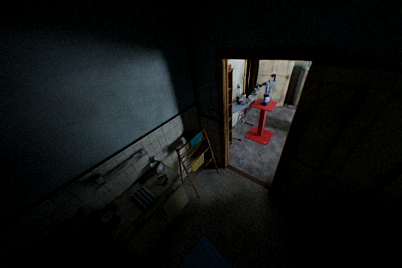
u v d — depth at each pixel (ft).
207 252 5.760
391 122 2.901
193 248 5.913
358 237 5.425
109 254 5.306
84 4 3.254
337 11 3.009
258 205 7.065
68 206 4.211
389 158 3.162
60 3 2.977
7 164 3.062
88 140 4.131
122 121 4.749
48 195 3.752
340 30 3.122
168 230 6.589
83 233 4.641
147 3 4.279
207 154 9.750
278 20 3.683
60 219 4.148
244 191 7.733
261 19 3.894
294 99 13.865
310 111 4.010
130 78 4.539
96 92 3.936
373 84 2.843
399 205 4.193
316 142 4.285
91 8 3.364
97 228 5.172
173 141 7.017
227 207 7.145
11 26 2.609
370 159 3.437
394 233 4.719
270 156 9.532
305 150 4.687
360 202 3.831
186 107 7.061
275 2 3.535
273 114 13.743
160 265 5.618
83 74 3.606
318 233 5.817
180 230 6.537
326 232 5.466
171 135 6.777
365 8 2.776
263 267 5.265
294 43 3.729
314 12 3.219
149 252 5.994
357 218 4.279
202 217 6.889
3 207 3.204
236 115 12.609
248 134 11.605
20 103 2.955
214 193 7.823
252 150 10.157
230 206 7.169
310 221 5.876
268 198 7.291
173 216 6.482
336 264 5.128
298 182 5.516
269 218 6.549
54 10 2.942
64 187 3.981
